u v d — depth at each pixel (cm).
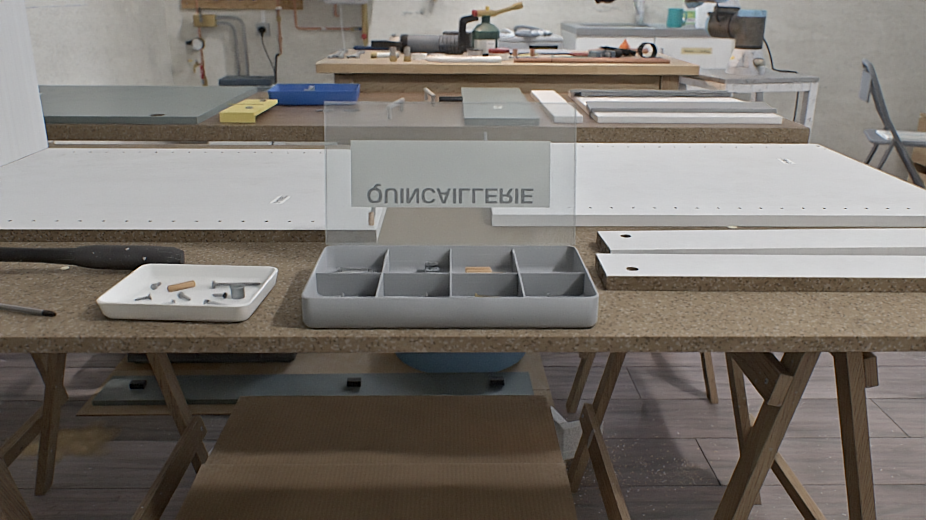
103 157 149.1
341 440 151.4
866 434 105.9
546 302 78.7
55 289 89.3
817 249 100.3
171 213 112.8
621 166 145.0
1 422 206.2
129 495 177.1
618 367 169.1
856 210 117.2
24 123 148.3
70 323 80.4
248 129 183.7
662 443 199.1
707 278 89.8
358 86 223.3
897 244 101.6
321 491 135.1
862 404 104.4
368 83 251.6
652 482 183.3
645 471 187.4
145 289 88.4
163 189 126.1
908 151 481.6
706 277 89.8
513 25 453.2
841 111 472.9
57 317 81.8
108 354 244.6
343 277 86.4
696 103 202.7
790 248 100.0
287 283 91.7
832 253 100.6
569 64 246.9
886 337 79.0
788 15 454.3
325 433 153.8
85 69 349.5
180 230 105.5
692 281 89.9
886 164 483.9
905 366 241.0
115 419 208.0
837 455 194.5
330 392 218.3
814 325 81.3
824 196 125.0
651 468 188.6
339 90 229.7
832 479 185.0
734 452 195.4
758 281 90.0
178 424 166.1
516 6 273.0
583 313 79.2
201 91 227.4
